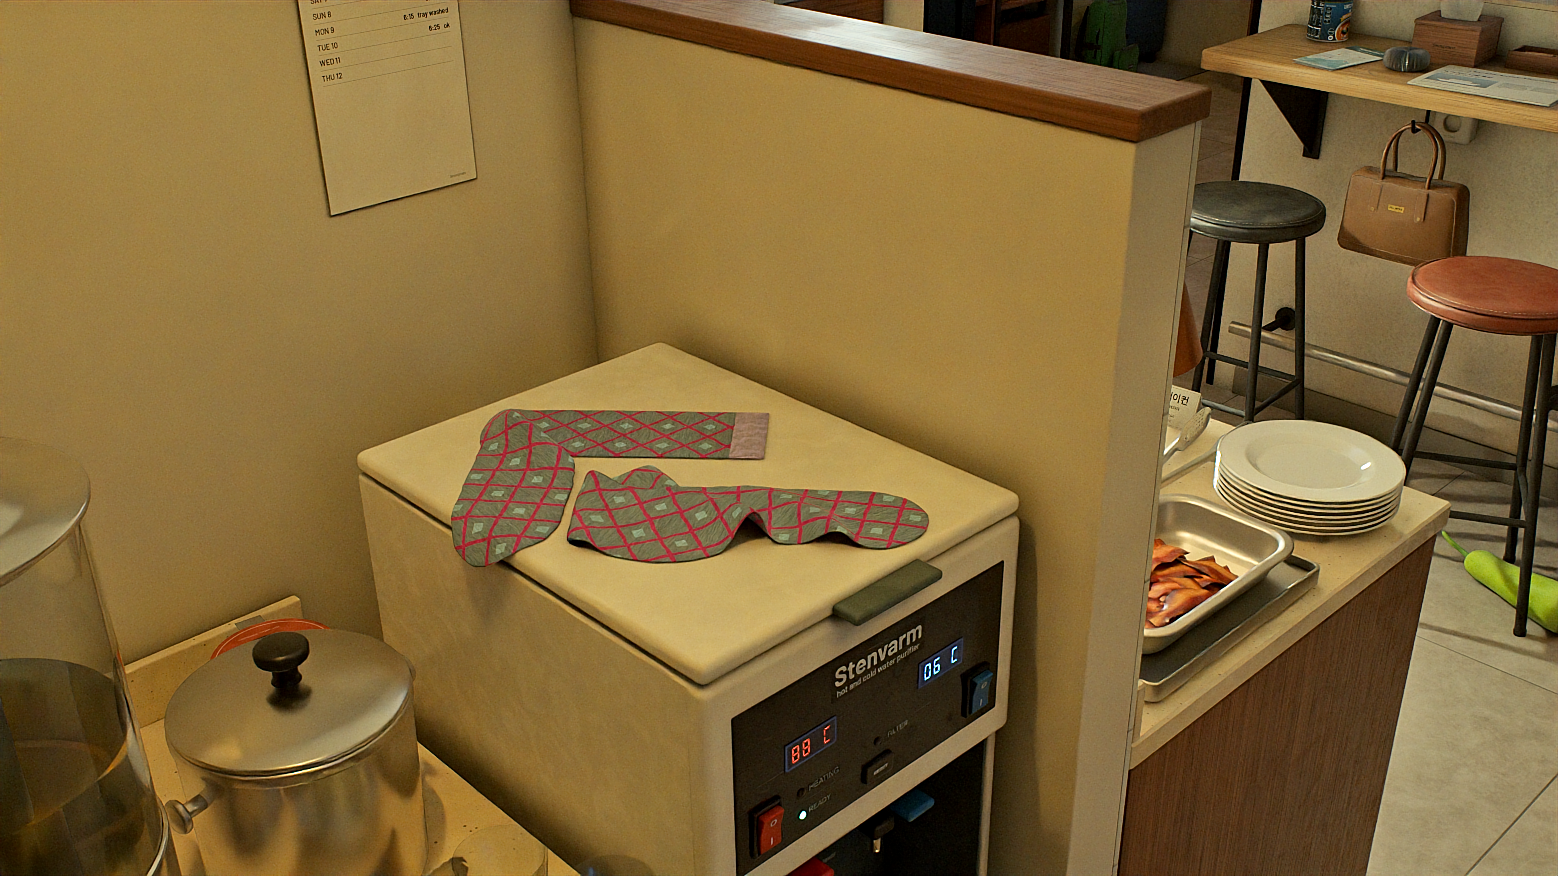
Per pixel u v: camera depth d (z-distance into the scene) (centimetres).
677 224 141.9
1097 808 132.0
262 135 125.8
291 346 133.8
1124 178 104.5
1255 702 149.0
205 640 135.5
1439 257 311.6
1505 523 294.1
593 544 111.3
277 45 124.2
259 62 123.6
